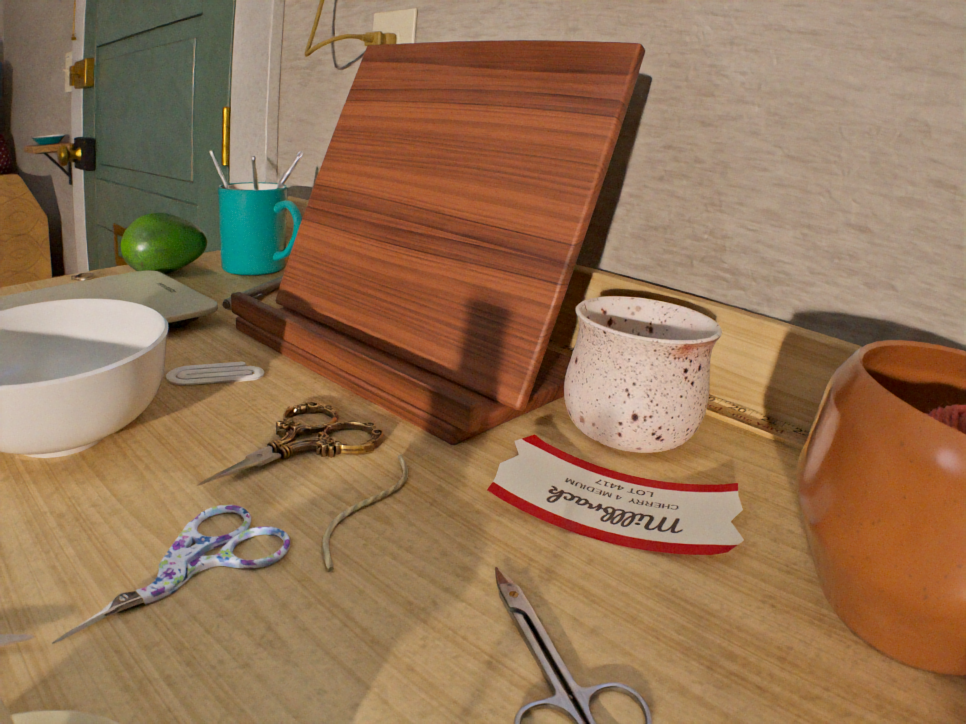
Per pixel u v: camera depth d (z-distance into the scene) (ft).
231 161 3.007
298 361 1.570
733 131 1.506
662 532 1.025
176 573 0.816
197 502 1.001
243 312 1.727
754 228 1.532
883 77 1.224
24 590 0.740
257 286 2.062
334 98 2.488
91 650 0.674
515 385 1.338
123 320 1.299
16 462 1.022
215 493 1.032
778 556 0.984
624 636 0.809
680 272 1.697
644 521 1.060
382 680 0.711
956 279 1.221
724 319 1.515
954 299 1.234
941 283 1.248
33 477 0.990
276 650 0.734
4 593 0.725
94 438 1.018
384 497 1.077
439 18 2.041
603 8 1.650
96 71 4.308
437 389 1.266
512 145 1.436
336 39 2.031
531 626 0.811
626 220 1.770
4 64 7.315
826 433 0.799
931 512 0.616
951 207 1.194
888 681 0.712
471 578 0.903
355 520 1.008
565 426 1.382
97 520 0.915
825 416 0.819
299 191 2.775
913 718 0.648
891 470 0.665
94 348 1.311
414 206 1.589
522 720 0.672
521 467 1.151
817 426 0.843
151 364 1.089
